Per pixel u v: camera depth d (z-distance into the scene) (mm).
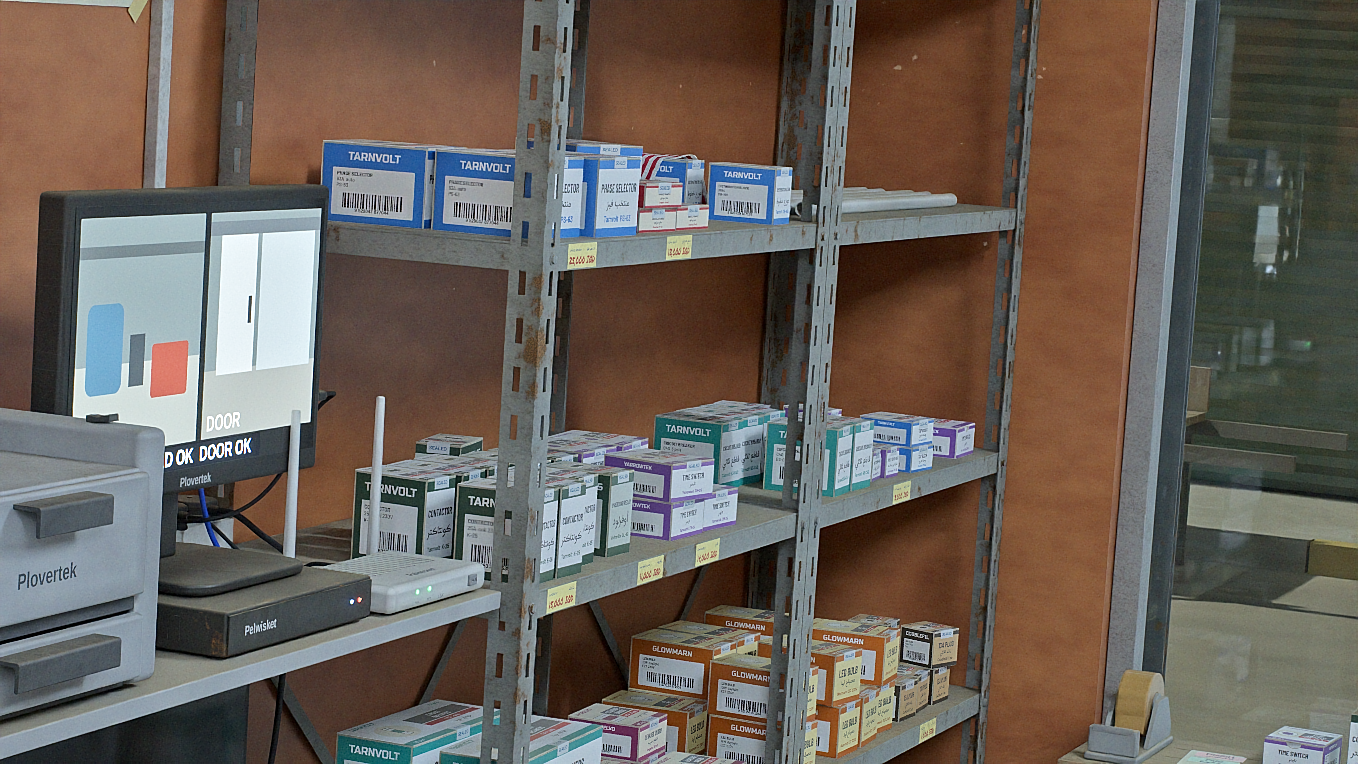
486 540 3370
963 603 4897
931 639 4674
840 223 4041
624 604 4530
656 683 4303
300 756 3713
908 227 4291
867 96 4901
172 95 3322
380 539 3424
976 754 4808
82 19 3159
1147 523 4820
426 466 3491
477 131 3965
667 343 4577
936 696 4697
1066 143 4780
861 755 4332
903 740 4491
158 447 2646
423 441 3736
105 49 3201
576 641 4392
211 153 3403
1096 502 4801
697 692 4278
